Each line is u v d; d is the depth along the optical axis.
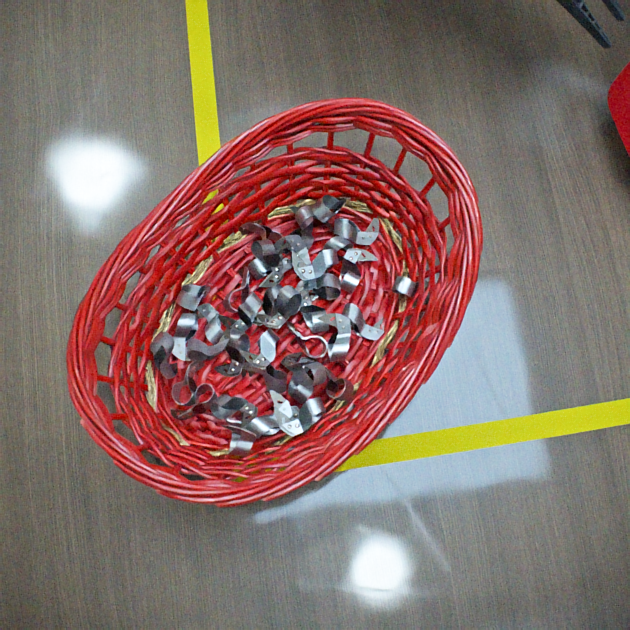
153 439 0.665
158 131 0.837
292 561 0.724
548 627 0.710
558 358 0.776
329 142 0.717
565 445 0.754
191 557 0.724
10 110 0.844
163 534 0.730
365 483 0.744
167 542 0.728
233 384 0.745
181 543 0.728
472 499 0.740
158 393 0.735
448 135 0.839
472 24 0.876
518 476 0.746
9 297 0.788
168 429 0.711
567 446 0.754
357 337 0.758
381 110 0.670
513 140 0.838
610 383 0.770
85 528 0.730
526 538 0.731
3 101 0.847
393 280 0.770
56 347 0.775
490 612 0.713
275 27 0.872
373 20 0.876
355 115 0.687
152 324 0.729
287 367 0.723
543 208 0.818
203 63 0.859
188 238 0.737
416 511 0.737
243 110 0.844
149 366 0.737
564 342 0.781
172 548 0.726
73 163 0.827
